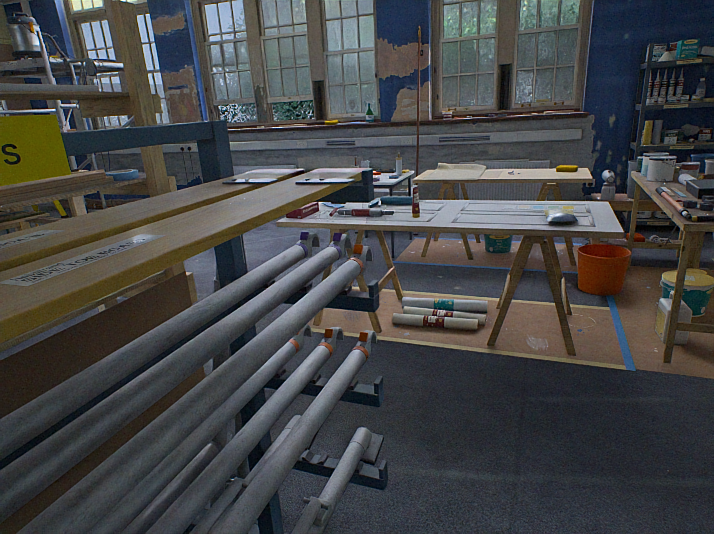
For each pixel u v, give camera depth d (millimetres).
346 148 6303
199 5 6619
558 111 5369
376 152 6176
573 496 1810
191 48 6637
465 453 2057
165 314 1741
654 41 4809
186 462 1053
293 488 1927
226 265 1314
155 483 973
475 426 2222
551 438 2117
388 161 6157
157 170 1666
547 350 2836
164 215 842
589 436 2116
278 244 5428
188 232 682
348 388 1316
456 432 2189
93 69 5342
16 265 612
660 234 4913
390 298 3730
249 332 1394
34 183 1351
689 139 4964
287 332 965
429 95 5732
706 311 3203
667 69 4844
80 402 797
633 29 4837
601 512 1736
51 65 5897
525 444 2090
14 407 1260
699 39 4359
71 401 781
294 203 881
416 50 5614
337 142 6313
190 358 874
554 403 2352
